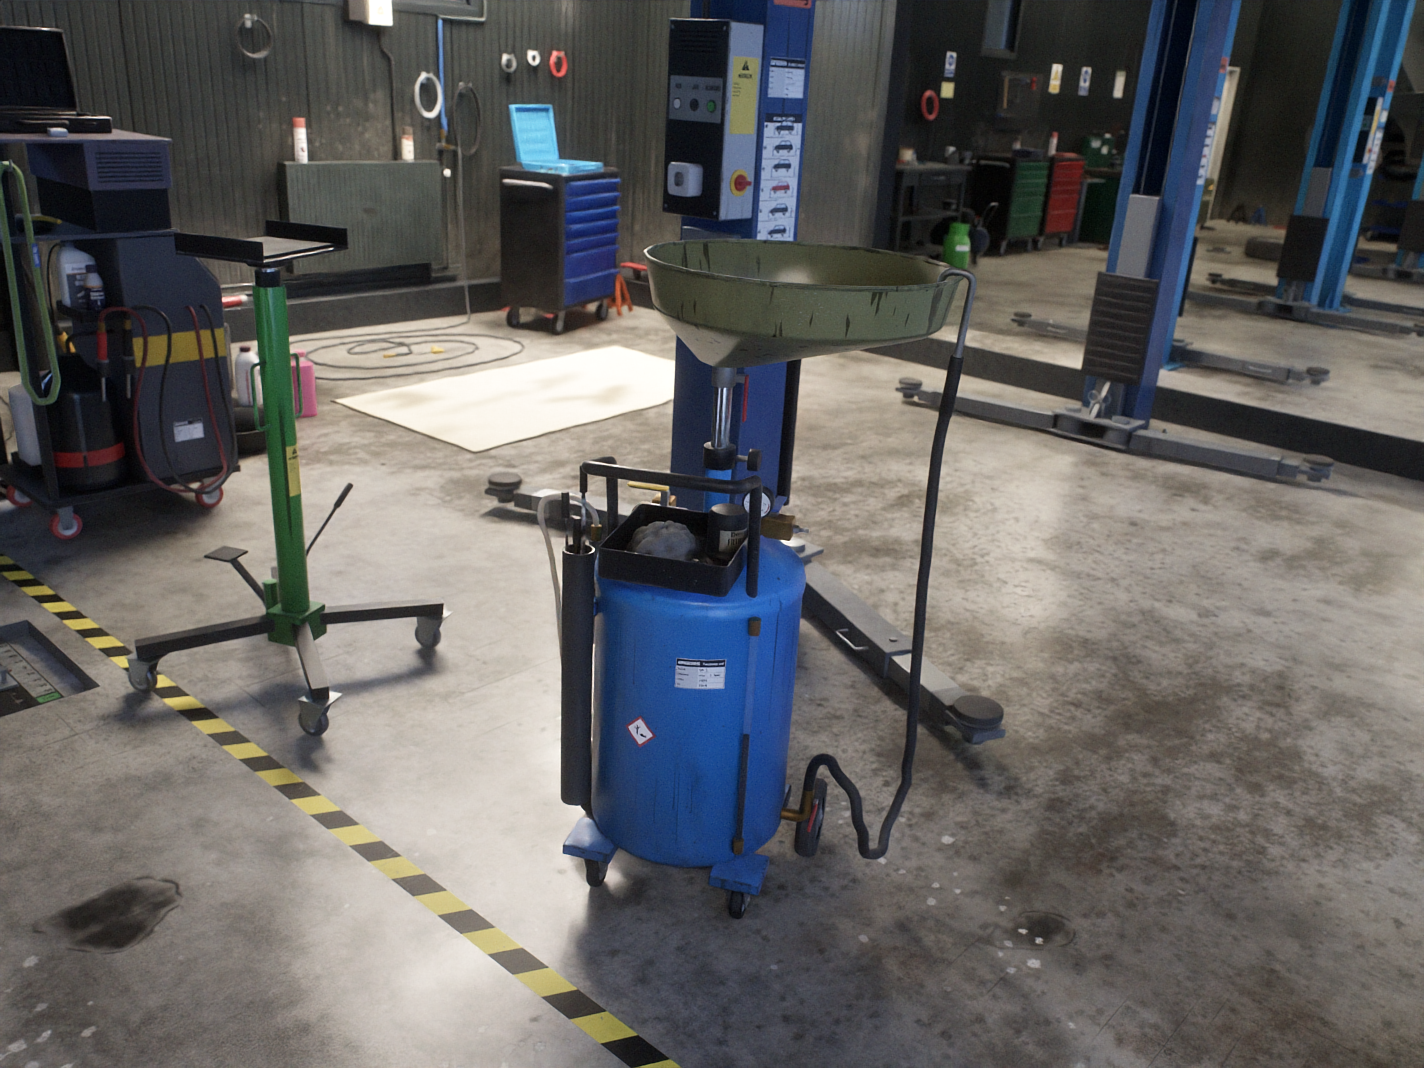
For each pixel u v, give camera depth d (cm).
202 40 618.0
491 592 370.2
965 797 277.2
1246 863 259.0
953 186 1185.3
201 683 307.4
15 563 370.8
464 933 224.5
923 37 1077.2
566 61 786.0
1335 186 905.4
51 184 383.7
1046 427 577.9
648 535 207.5
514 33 756.6
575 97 806.9
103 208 367.0
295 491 295.9
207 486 411.6
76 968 210.6
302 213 672.5
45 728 283.3
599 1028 204.1
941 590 391.2
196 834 248.3
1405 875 258.1
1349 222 963.0
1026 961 225.8
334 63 674.3
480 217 778.0
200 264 392.8
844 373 677.7
